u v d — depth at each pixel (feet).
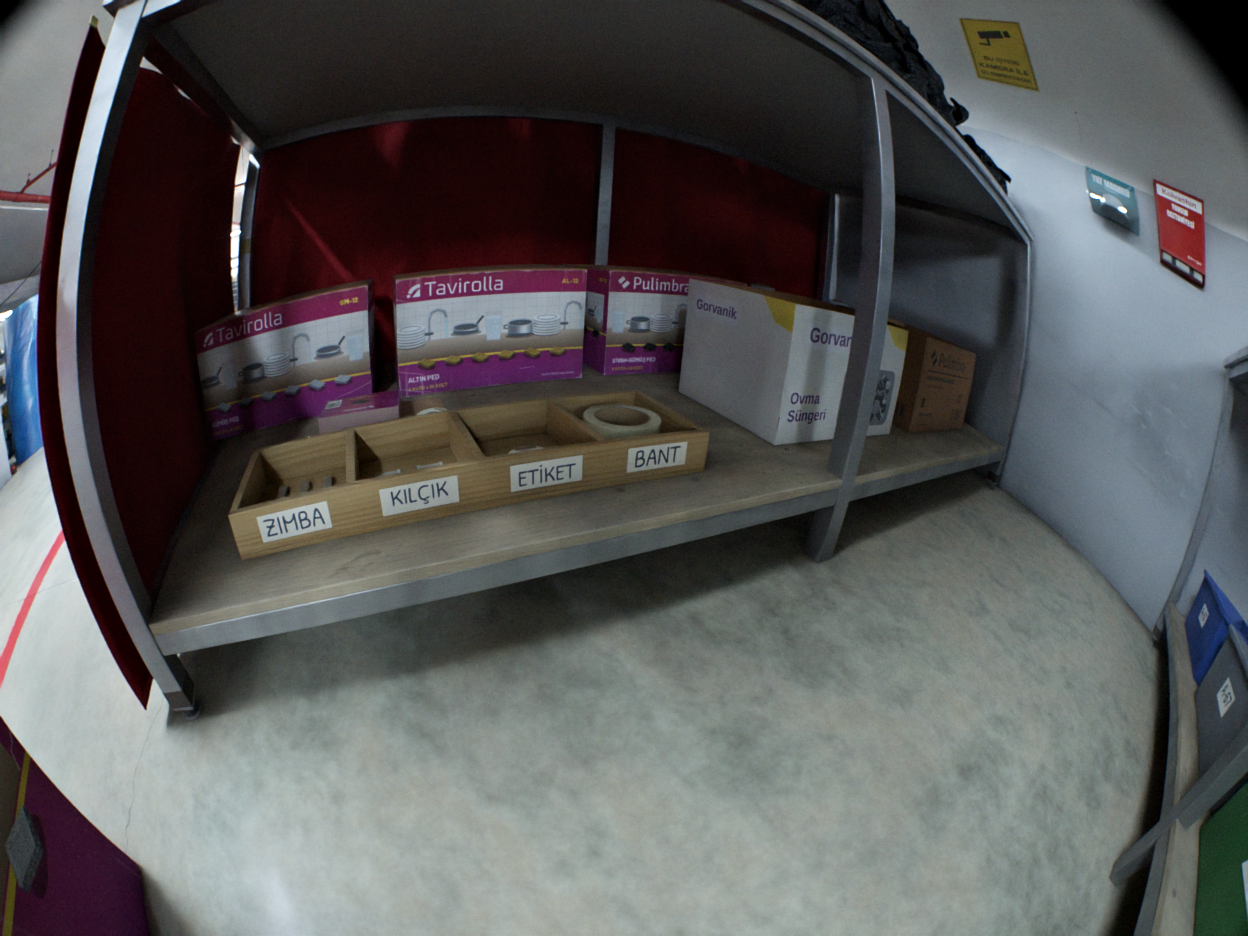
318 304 2.470
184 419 2.032
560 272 3.081
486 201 3.795
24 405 4.092
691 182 4.461
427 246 3.810
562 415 2.322
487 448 2.365
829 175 4.121
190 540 1.606
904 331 2.729
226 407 2.509
